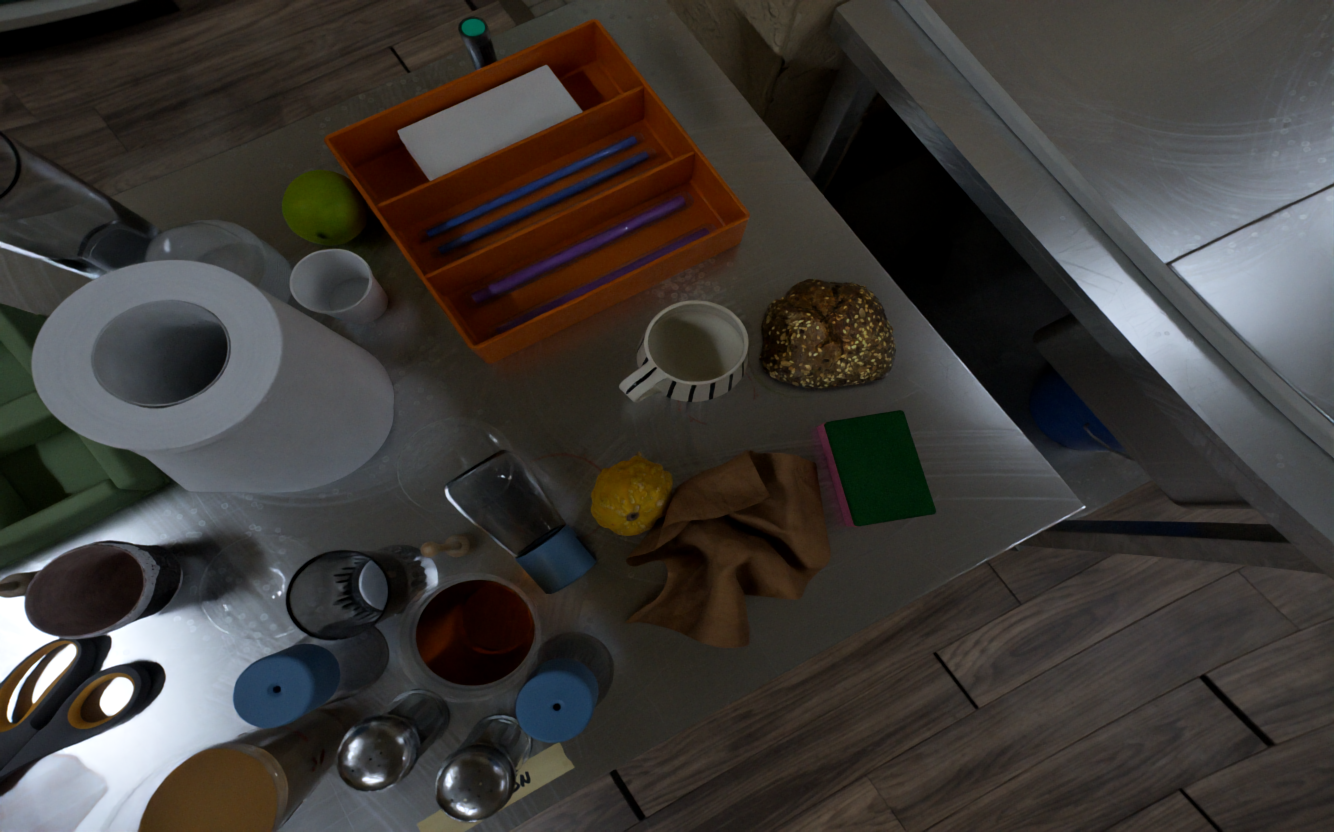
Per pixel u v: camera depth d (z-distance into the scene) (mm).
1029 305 1400
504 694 602
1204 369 726
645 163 697
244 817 481
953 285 1407
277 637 610
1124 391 898
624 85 698
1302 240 737
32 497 628
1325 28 798
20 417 604
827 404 654
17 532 586
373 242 682
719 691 604
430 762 591
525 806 585
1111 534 1024
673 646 611
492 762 502
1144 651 1436
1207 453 740
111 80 1664
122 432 444
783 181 699
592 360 661
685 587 617
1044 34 801
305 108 1659
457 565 623
